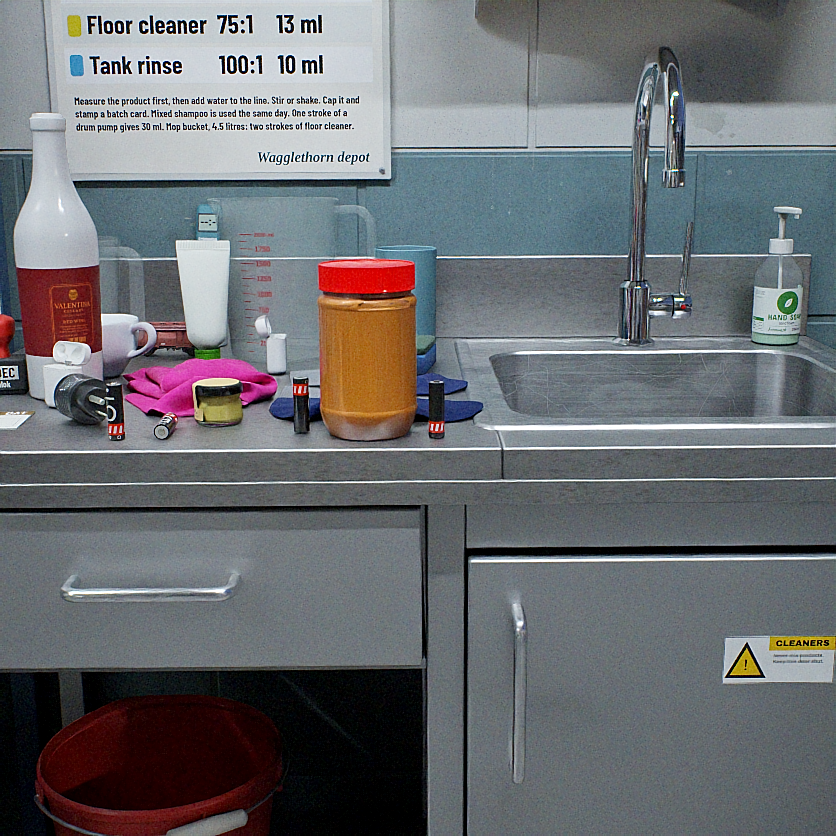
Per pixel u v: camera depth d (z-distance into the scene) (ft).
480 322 5.163
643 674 3.436
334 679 5.590
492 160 5.062
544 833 3.547
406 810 5.619
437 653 3.467
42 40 4.930
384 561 3.342
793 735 3.485
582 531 3.398
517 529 3.395
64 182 3.801
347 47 4.925
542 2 4.920
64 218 3.770
